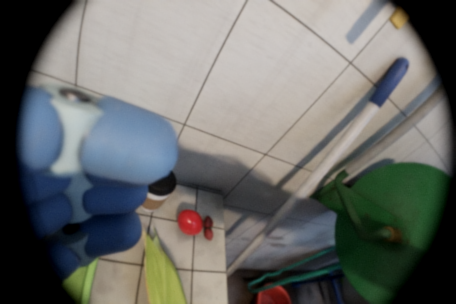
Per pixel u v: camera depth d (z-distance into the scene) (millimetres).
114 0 218
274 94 342
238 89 330
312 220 756
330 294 1460
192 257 390
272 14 250
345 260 477
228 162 465
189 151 428
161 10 236
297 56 295
